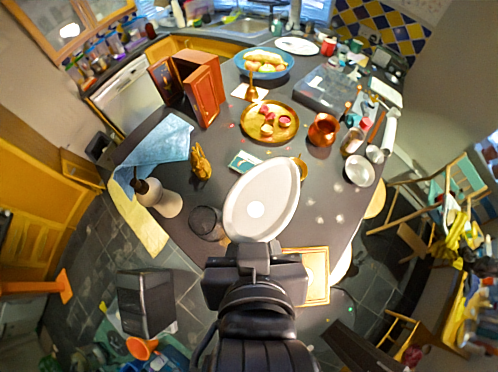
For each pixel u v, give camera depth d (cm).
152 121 55.1
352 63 66.0
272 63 59.2
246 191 21.1
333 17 68.3
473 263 23.2
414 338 53.8
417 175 107.4
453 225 47.0
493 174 38.9
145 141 51.4
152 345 86.6
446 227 51.5
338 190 44.4
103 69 79.8
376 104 57.0
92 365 54.0
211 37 84.4
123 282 76.9
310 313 86.4
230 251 22.5
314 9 73.0
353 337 59.1
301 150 48.9
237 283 13.9
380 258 118.2
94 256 120.9
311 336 80.6
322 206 43.0
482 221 60.5
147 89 124.5
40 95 55.8
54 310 87.6
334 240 39.9
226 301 12.0
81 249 122.4
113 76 87.7
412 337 54.6
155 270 99.6
